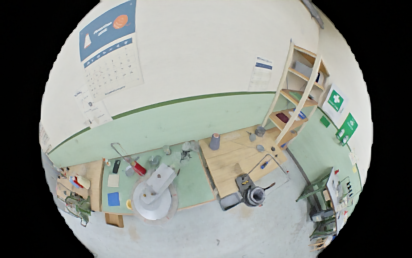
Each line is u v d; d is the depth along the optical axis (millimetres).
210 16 321
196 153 922
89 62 208
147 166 795
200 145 1009
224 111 901
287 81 857
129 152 840
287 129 898
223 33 421
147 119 685
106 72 329
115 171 698
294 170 1471
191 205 612
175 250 660
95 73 284
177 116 769
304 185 1208
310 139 1206
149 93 560
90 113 413
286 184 1305
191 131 942
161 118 728
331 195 380
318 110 957
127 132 684
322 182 855
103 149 671
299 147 1473
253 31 424
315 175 1056
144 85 510
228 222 1000
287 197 1137
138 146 834
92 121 457
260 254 534
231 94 788
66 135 311
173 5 217
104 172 659
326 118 824
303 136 1358
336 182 456
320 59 294
